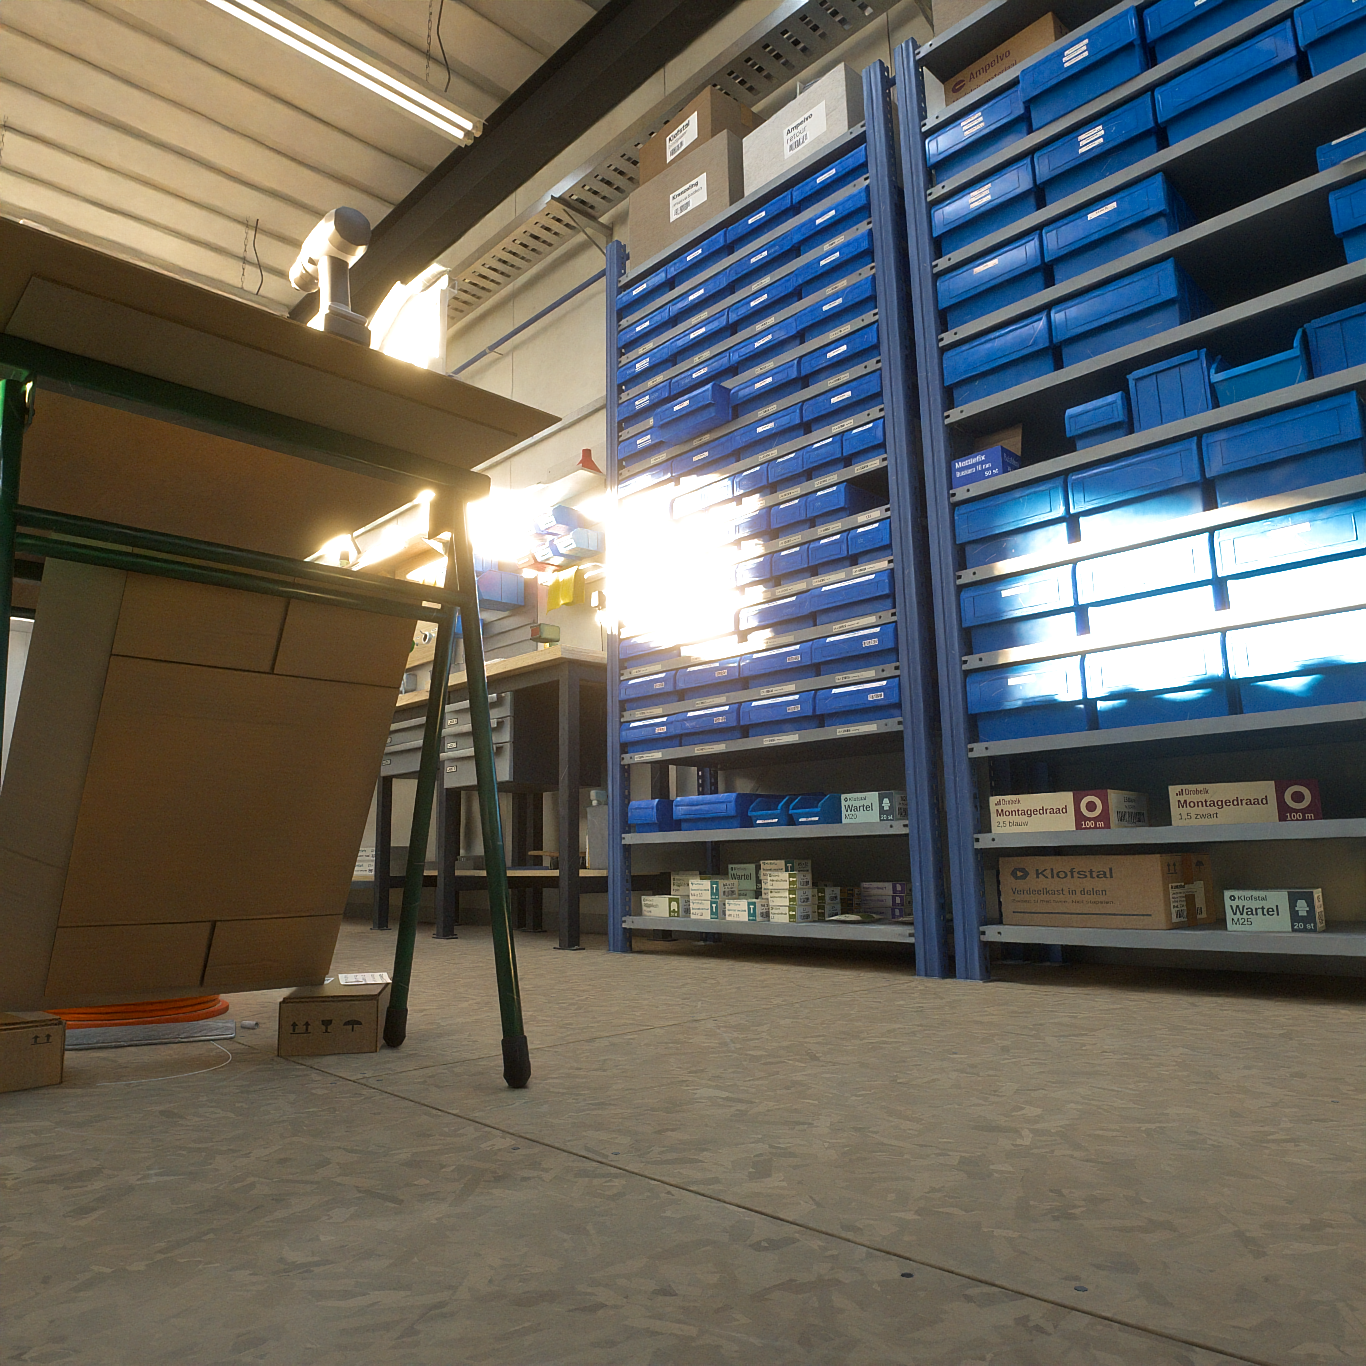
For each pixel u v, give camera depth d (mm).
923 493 2519
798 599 2403
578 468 3617
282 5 3250
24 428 996
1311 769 1968
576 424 3931
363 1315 551
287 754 1317
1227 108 1808
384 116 4405
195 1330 532
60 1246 651
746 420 2606
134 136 4486
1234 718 1674
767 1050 1314
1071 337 1990
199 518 1548
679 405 2684
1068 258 2013
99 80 4130
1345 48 1656
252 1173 812
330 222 1191
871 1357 496
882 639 2203
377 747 1404
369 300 5333
